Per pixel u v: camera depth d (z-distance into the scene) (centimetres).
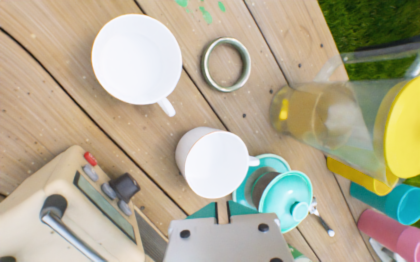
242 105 35.6
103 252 18.4
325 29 39.2
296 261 38.8
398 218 41.1
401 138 20.9
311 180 44.8
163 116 31.1
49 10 23.9
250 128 36.9
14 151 25.1
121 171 30.3
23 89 24.3
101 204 19.8
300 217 31.9
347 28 144.7
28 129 25.2
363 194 47.0
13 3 23.0
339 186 49.2
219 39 30.5
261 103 36.8
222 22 31.8
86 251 15.3
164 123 31.3
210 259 10.9
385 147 20.8
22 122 24.8
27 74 24.2
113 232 18.7
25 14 23.4
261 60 35.4
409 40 122.5
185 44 30.4
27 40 23.7
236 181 31.2
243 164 31.3
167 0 28.5
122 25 23.9
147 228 28.3
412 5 156.4
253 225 13.2
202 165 34.3
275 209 31.8
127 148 30.0
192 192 35.0
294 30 36.7
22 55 23.8
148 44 28.2
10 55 23.5
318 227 48.7
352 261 57.7
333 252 53.2
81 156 24.5
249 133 37.1
